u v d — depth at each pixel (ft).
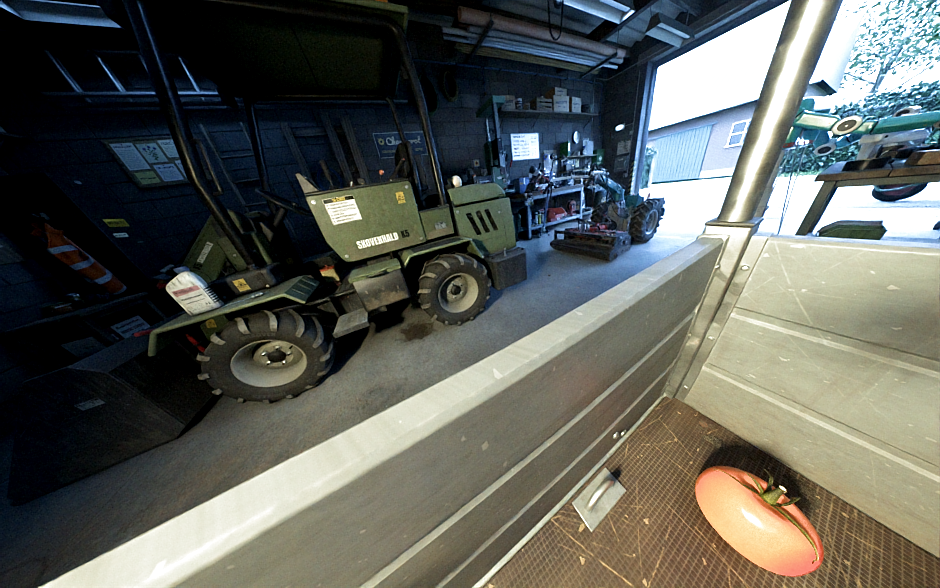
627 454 0.955
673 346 0.872
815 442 0.714
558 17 9.342
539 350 0.377
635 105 13.106
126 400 2.842
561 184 12.765
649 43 11.468
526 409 0.391
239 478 2.613
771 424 0.811
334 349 4.240
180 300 2.735
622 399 0.736
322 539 0.250
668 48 10.882
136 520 2.310
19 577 1.958
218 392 3.124
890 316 0.519
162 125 6.133
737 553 0.641
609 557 0.688
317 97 4.816
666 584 0.616
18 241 4.895
